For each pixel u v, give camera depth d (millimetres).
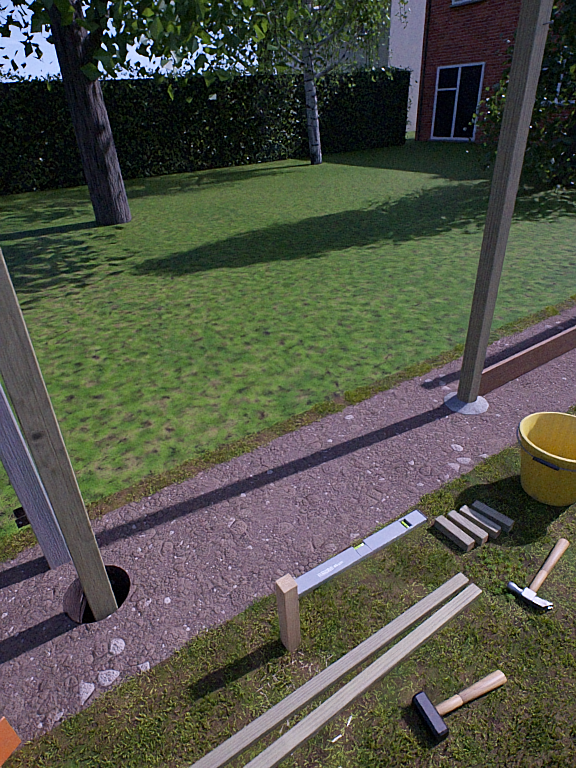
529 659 1346
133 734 1235
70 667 1398
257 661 1385
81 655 1427
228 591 1589
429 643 1405
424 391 2590
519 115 1760
